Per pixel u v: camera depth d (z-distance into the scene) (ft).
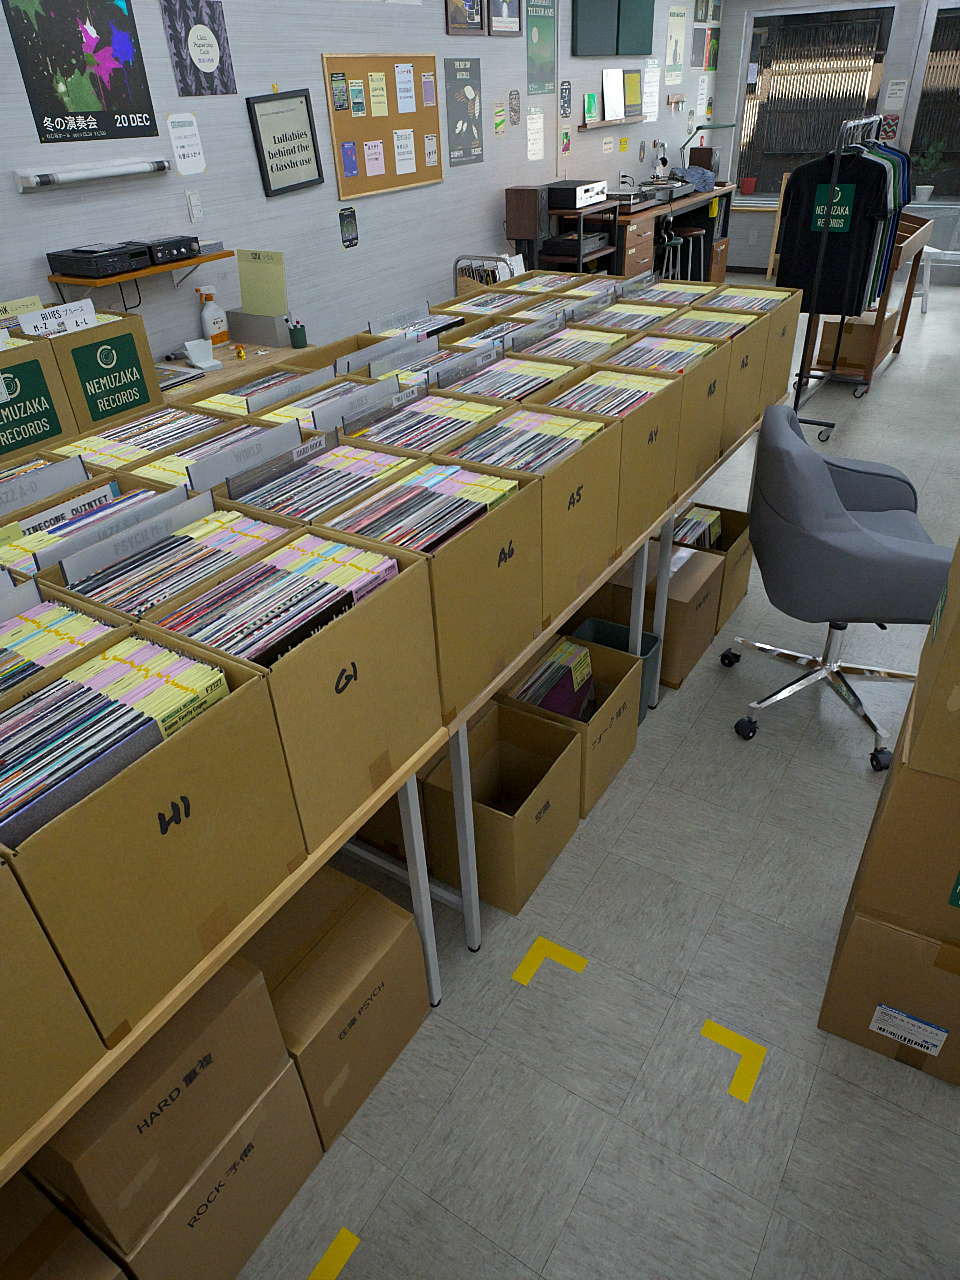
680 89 23.155
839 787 7.675
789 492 6.819
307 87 12.563
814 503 6.715
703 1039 5.731
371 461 5.345
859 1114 5.279
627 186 22.067
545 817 6.600
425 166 15.185
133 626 3.749
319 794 3.937
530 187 16.907
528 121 17.532
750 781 7.788
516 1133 5.270
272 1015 4.316
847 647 9.514
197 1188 4.134
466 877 5.907
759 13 23.856
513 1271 4.660
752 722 8.206
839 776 7.794
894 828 4.655
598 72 19.339
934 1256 4.635
